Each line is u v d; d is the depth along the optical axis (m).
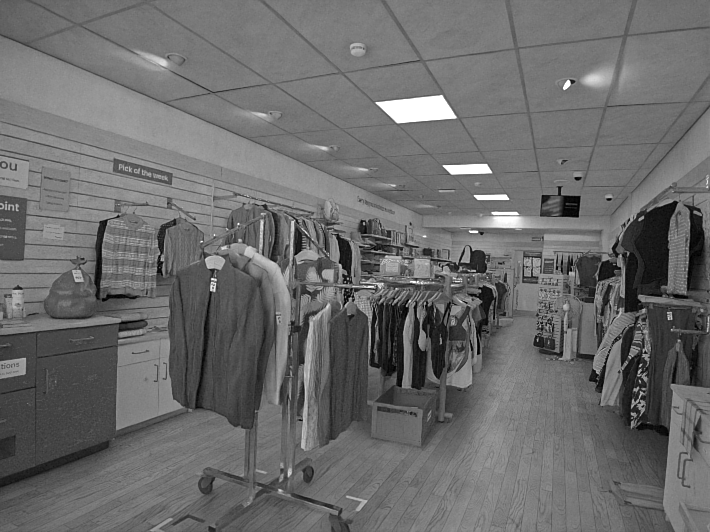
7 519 2.106
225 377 1.871
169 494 2.490
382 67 3.060
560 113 3.752
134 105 3.681
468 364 4.094
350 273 6.365
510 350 7.762
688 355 2.994
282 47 2.836
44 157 3.014
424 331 3.834
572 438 3.649
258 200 4.787
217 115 4.266
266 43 2.788
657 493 2.686
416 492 2.672
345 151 5.434
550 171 5.898
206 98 3.813
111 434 2.984
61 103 3.115
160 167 3.946
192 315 1.958
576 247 12.245
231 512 2.082
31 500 2.299
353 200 7.729
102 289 3.247
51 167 3.063
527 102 3.542
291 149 5.459
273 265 1.974
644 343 3.216
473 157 5.411
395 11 2.362
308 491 2.626
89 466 2.747
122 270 3.407
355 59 2.966
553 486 2.795
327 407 1.956
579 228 10.051
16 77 2.823
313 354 1.987
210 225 4.580
